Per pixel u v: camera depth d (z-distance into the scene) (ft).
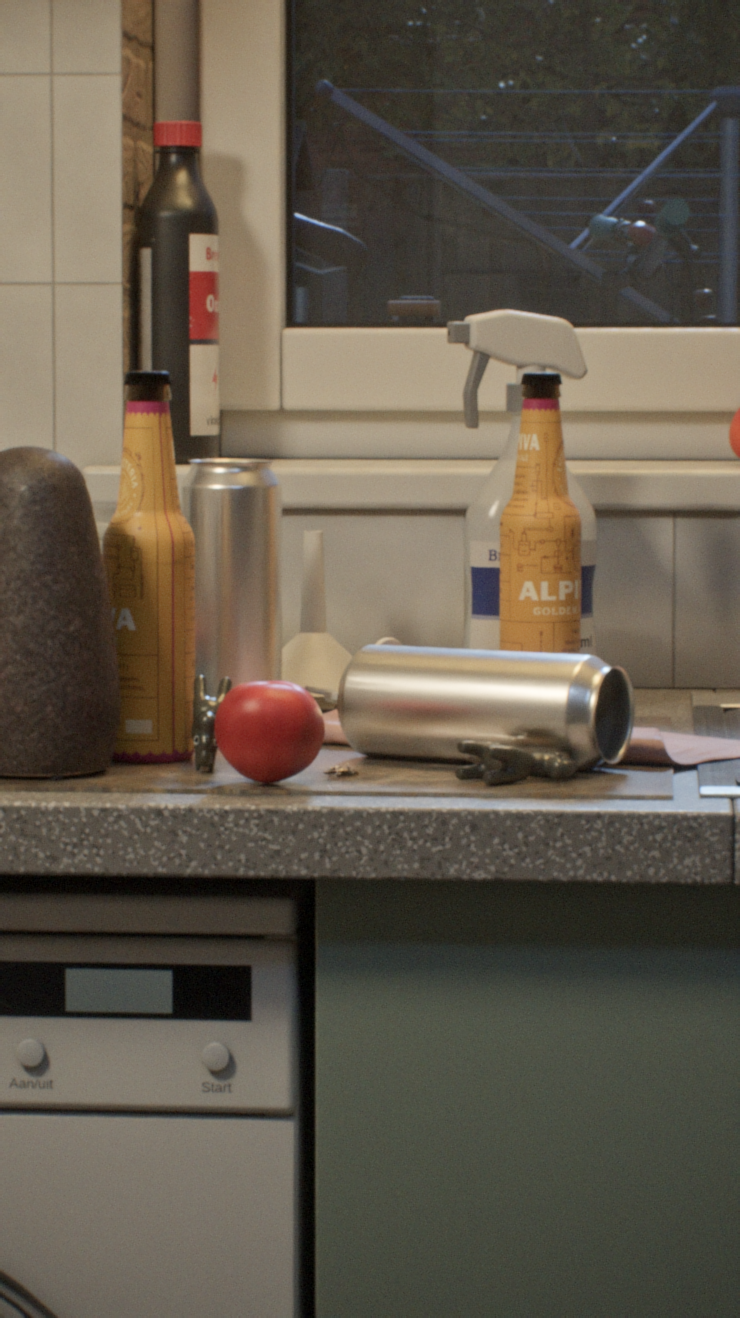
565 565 7.066
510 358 7.308
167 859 5.769
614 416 8.131
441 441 8.176
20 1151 6.041
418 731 6.194
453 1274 5.928
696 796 5.862
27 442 7.783
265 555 6.921
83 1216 6.041
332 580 7.748
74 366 7.756
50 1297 6.062
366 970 5.889
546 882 5.722
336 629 7.758
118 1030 5.989
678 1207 5.879
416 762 6.266
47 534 5.978
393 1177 5.921
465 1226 5.917
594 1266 5.903
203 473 6.910
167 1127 6.011
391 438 8.187
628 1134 5.874
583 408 8.068
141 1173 6.024
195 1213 6.022
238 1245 6.020
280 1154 5.996
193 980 5.965
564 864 5.706
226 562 6.892
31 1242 6.055
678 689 7.674
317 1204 5.939
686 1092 5.857
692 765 6.292
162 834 5.766
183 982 5.967
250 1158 6.002
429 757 6.248
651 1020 5.851
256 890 6.028
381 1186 5.924
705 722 6.921
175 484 6.255
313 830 5.741
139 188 7.977
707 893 5.820
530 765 5.966
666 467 7.697
